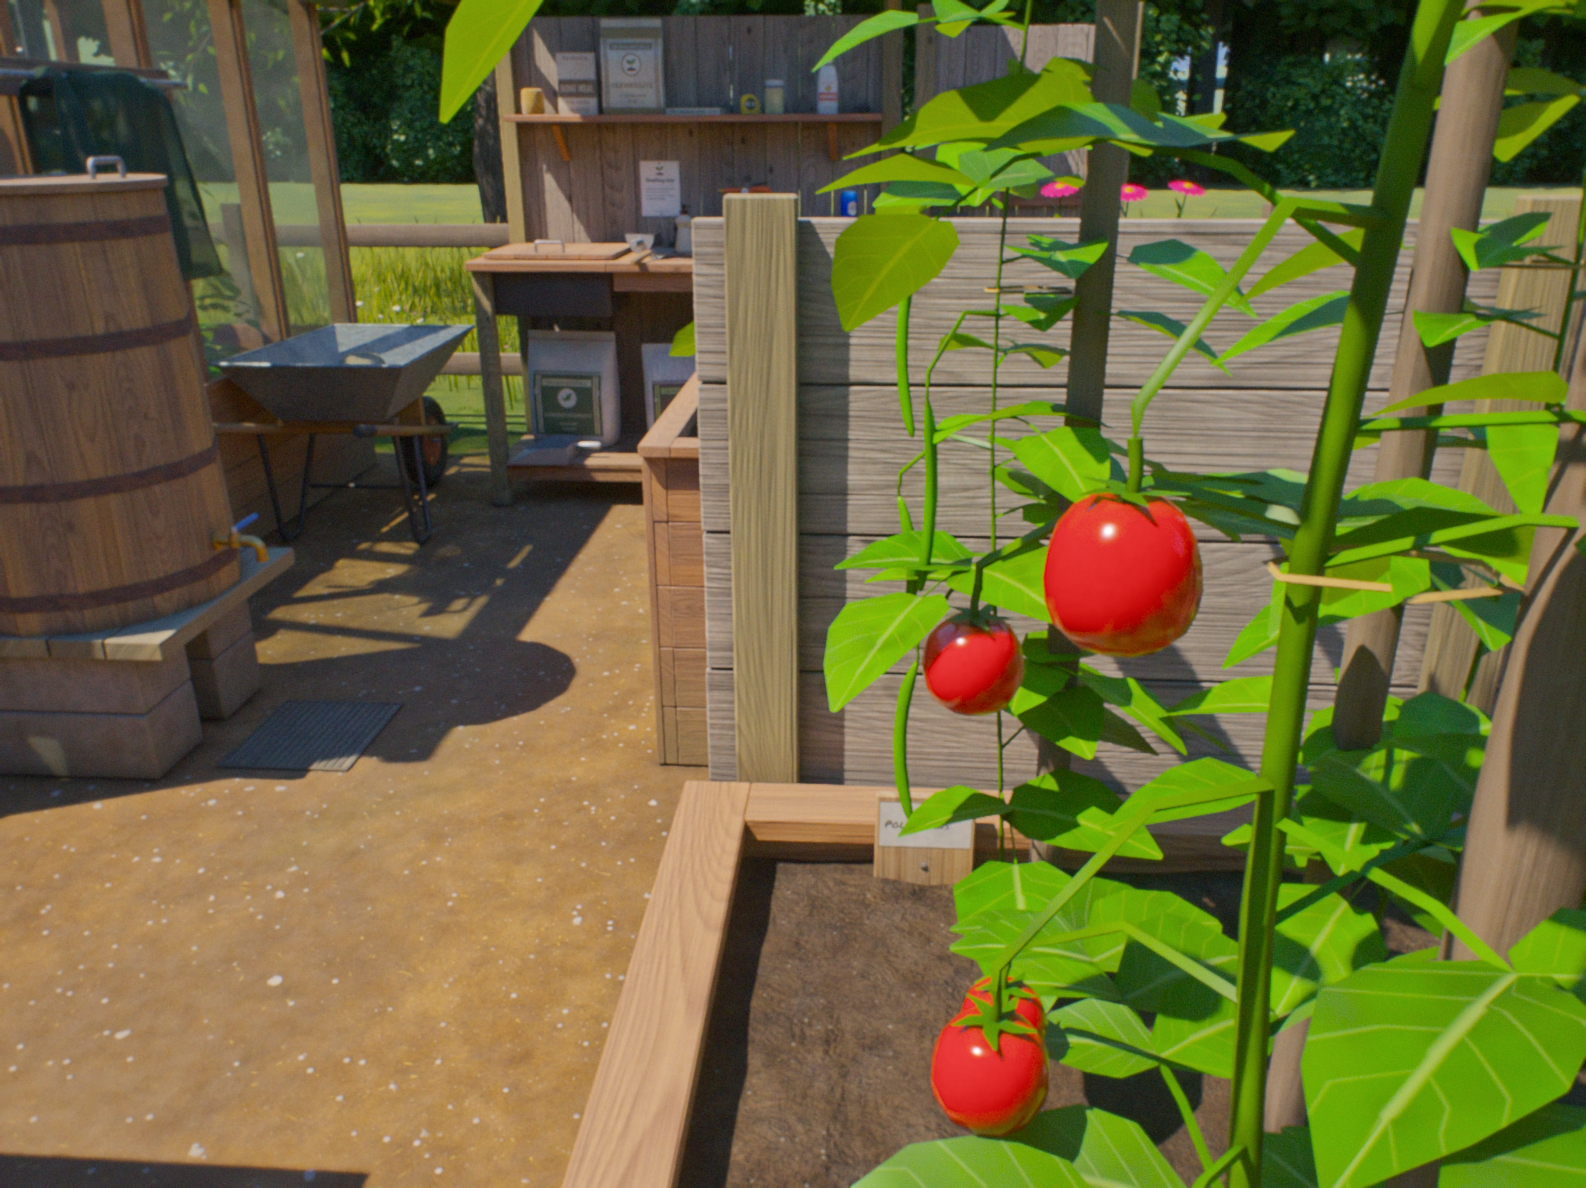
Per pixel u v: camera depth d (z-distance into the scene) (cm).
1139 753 115.4
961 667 35.3
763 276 99.5
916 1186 29.5
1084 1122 31.5
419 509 454.7
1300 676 30.8
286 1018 193.9
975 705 35.8
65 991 200.2
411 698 303.2
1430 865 38.8
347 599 367.4
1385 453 64.8
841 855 113.3
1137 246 77.3
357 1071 183.0
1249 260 23.0
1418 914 36.2
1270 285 64.6
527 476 454.4
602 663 322.9
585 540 419.8
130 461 245.9
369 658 326.3
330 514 449.0
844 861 113.2
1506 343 97.5
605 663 322.9
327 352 443.5
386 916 219.1
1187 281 74.6
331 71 3403.2
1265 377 101.8
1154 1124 82.7
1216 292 22.8
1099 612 22.1
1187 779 76.1
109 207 234.5
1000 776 90.0
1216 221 97.7
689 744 268.0
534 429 472.4
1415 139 25.4
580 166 462.9
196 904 222.6
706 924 95.9
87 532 244.3
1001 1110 29.5
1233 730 113.8
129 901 223.5
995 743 116.0
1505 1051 22.6
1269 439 103.7
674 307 479.9
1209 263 76.8
